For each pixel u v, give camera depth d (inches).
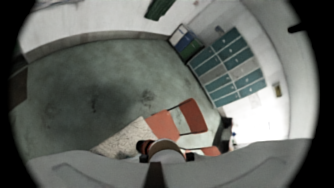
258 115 75.12
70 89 30.43
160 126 34.64
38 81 16.87
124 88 50.40
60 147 17.89
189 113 33.01
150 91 60.83
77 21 24.85
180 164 2.09
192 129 33.28
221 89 88.54
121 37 62.75
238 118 98.07
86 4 20.15
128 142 15.96
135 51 67.76
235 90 77.60
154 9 48.69
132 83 54.97
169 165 2.09
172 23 80.63
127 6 38.07
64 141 20.51
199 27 87.70
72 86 31.55
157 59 79.92
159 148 4.01
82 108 32.10
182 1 52.50
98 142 30.94
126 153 14.66
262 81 53.25
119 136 15.46
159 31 84.49
